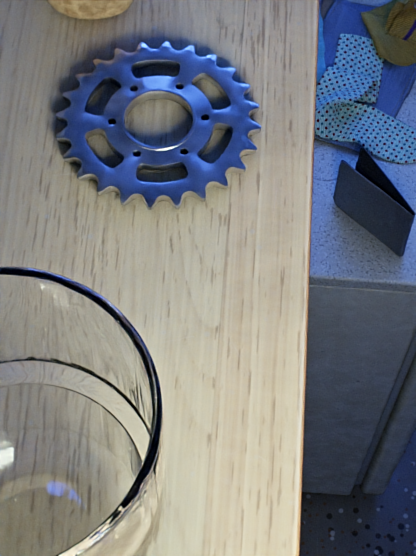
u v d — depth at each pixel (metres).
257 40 0.431
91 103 0.415
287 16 0.437
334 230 1.421
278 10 0.438
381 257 1.405
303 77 0.423
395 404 1.743
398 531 2.109
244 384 0.364
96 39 0.429
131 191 0.392
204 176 0.396
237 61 0.426
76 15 0.428
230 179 0.401
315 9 0.440
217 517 0.343
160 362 0.367
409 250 1.410
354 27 1.554
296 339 0.372
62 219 0.391
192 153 0.400
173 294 0.378
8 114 0.411
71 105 0.409
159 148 0.400
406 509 2.130
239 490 0.347
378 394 1.690
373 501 2.136
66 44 0.427
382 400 1.708
